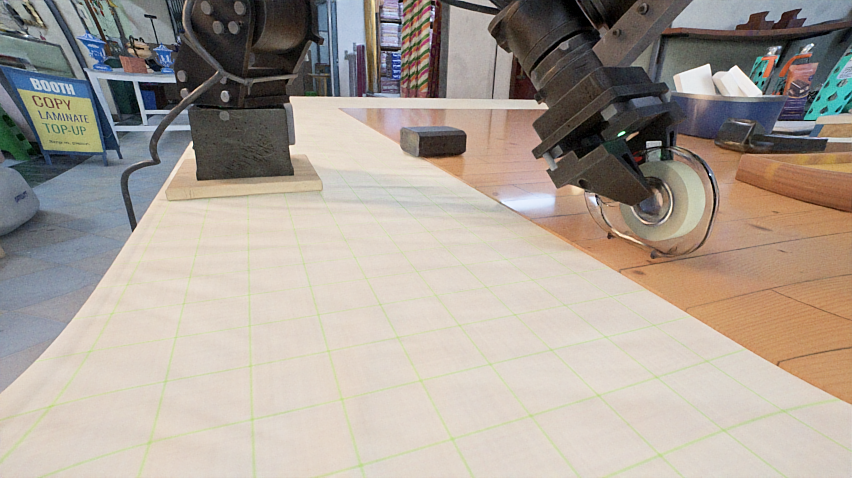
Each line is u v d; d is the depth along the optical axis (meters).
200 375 0.178
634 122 0.269
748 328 0.224
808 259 0.315
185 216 0.352
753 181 0.526
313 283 0.256
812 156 0.546
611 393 0.179
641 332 0.222
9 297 1.804
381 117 1.003
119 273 0.257
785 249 0.332
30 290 1.854
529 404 0.171
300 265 0.277
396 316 0.226
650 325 0.228
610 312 0.239
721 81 0.938
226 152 0.411
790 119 1.683
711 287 0.266
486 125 0.949
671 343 0.214
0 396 0.168
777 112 0.887
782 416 0.171
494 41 3.101
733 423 0.165
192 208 0.371
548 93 0.314
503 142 0.746
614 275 0.283
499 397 0.174
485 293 0.253
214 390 0.171
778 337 0.217
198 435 0.150
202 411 0.160
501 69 3.207
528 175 0.524
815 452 0.157
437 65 3.575
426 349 0.201
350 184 0.463
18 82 3.666
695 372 0.193
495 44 3.113
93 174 3.609
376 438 0.153
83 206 2.859
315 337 0.207
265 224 0.342
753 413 0.171
